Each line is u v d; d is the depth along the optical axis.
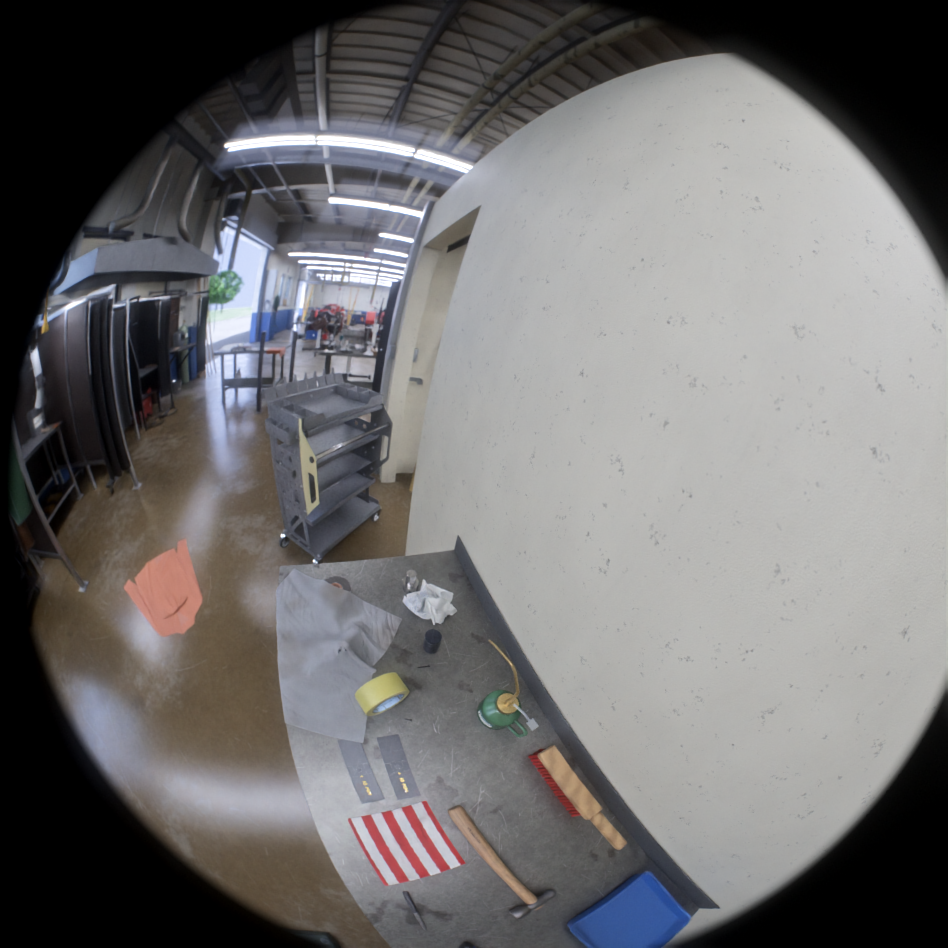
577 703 0.461
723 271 0.212
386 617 0.661
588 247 0.397
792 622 0.171
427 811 0.278
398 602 0.715
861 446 0.111
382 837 0.196
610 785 0.335
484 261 0.744
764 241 0.145
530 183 0.503
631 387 0.374
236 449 2.186
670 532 0.331
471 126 1.801
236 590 1.146
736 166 0.107
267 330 7.154
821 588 0.147
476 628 0.720
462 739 0.446
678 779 0.228
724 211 0.170
